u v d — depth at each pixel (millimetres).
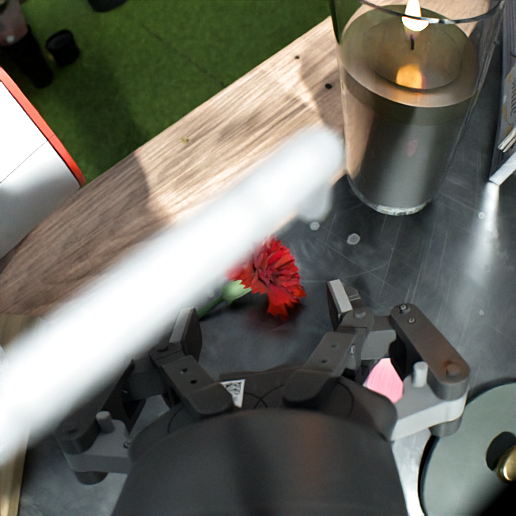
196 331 204
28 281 343
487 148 267
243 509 55
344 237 277
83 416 133
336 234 280
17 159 160
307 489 57
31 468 243
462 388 89
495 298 205
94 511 214
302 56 391
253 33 1835
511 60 275
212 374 253
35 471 241
